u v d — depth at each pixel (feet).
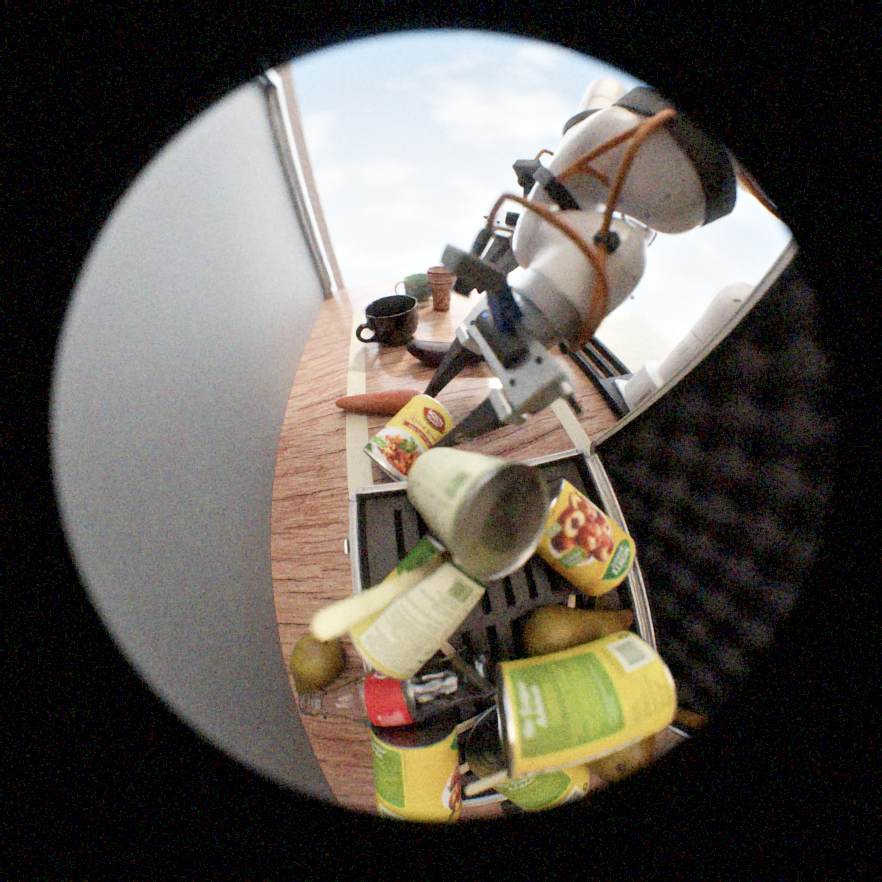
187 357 0.394
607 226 0.212
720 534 0.226
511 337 0.459
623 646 0.190
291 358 1.204
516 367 0.471
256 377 0.815
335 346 1.408
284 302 1.113
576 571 0.409
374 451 0.662
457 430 0.645
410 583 0.303
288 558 0.635
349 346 1.395
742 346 0.166
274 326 0.997
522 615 0.479
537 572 0.556
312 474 0.854
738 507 0.191
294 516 0.739
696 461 0.312
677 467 0.368
